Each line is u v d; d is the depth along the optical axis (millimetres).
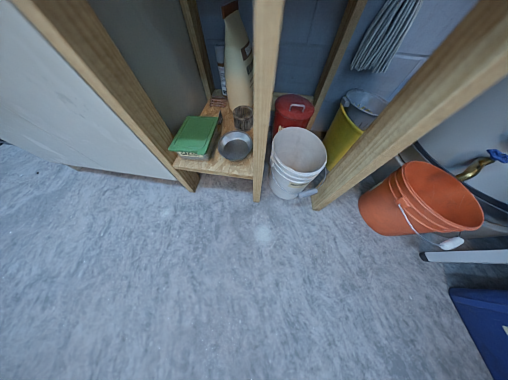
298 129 512
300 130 513
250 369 337
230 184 643
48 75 220
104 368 332
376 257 476
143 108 308
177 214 562
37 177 661
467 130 378
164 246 495
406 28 395
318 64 573
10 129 392
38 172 676
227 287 431
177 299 412
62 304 398
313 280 442
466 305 372
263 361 345
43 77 224
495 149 327
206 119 465
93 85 225
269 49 154
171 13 399
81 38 190
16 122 354
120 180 653
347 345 359
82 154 465
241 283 438
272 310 401
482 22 137
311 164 543
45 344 351
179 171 480
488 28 133
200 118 468
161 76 390
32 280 428
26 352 341
